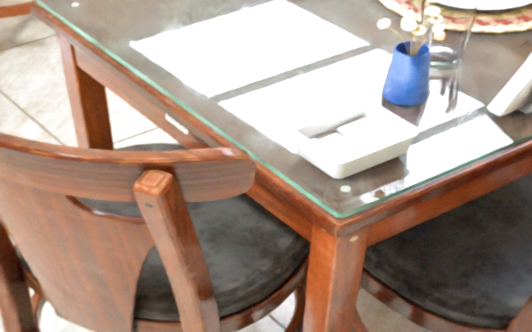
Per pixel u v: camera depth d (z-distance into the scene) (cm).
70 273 118.5
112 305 122.1
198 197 98.3
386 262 131.9
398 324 180.2
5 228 118.2
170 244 100.6
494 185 118.1
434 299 126.9
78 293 122.6
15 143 93.8
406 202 102.1
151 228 98.7
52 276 122.0
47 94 243.7
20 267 134.7
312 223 107.2
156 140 227.8
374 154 102.5
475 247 132.9
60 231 108.9
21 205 107.1
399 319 181.2
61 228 108.1
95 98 149.3
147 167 92.6
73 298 124.6
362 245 108.4
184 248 102.3
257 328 179.0
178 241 100.3
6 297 135.9
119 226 104.2
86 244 109.6
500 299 125.3
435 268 129.8
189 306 114.3
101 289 119.2
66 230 108.0
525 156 111.1
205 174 94.6
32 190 101.8
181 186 96.1
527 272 129.0
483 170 107.3
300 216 109.4
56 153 92.7
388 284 132.1
